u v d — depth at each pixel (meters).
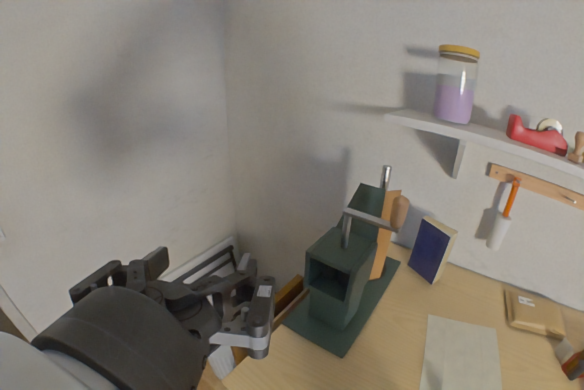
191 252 1.248
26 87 0.463
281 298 1.099
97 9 0.540
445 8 0.492
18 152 0.503
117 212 0.868
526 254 0.589
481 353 0.456
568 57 0.339
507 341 0.467
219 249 1.355
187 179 1.108
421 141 0.701
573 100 0.372
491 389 0.369
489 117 0.548
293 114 0.946
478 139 0.420
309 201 1.065
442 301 0.622
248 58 0.962
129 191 0.890
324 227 1.069
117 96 0.732
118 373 0.062
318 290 0.514
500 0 0.390
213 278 0.160
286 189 1.118
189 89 0.962
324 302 0.548
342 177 0.925
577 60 0.324
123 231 0.910
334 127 0.865
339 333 0.549
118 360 0.066
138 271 0.157
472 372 0.418
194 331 0.117
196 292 0.141
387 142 0.771
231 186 1.348
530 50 0.401
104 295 0.091
